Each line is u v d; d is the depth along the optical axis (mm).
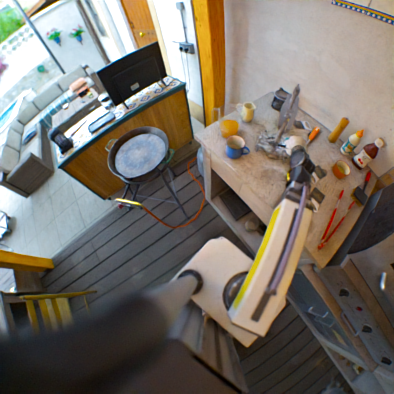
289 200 392
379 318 295
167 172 1861
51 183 2253
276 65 717
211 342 312
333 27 308
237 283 433
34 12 1486
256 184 669
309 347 896
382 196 446
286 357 920
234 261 505
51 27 1945
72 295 1147
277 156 676
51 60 4763
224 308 454
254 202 790
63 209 1986
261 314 303
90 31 2471
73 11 1918
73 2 1746
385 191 440
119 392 1009
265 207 719
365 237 389
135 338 67
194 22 741
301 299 863
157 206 1725
